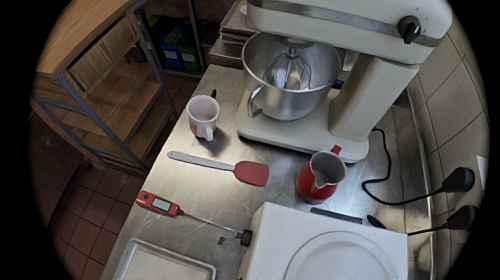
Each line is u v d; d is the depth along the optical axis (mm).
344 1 261
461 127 366
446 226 287
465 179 268
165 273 380
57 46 646
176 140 545
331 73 466
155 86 1227
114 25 875
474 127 327
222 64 785
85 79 718
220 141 549
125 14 841
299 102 400
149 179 485
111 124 1071
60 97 1788
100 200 1304
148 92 1200
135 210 445
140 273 376
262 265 286
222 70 696
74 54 643
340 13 275
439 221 372
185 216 445
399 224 446
